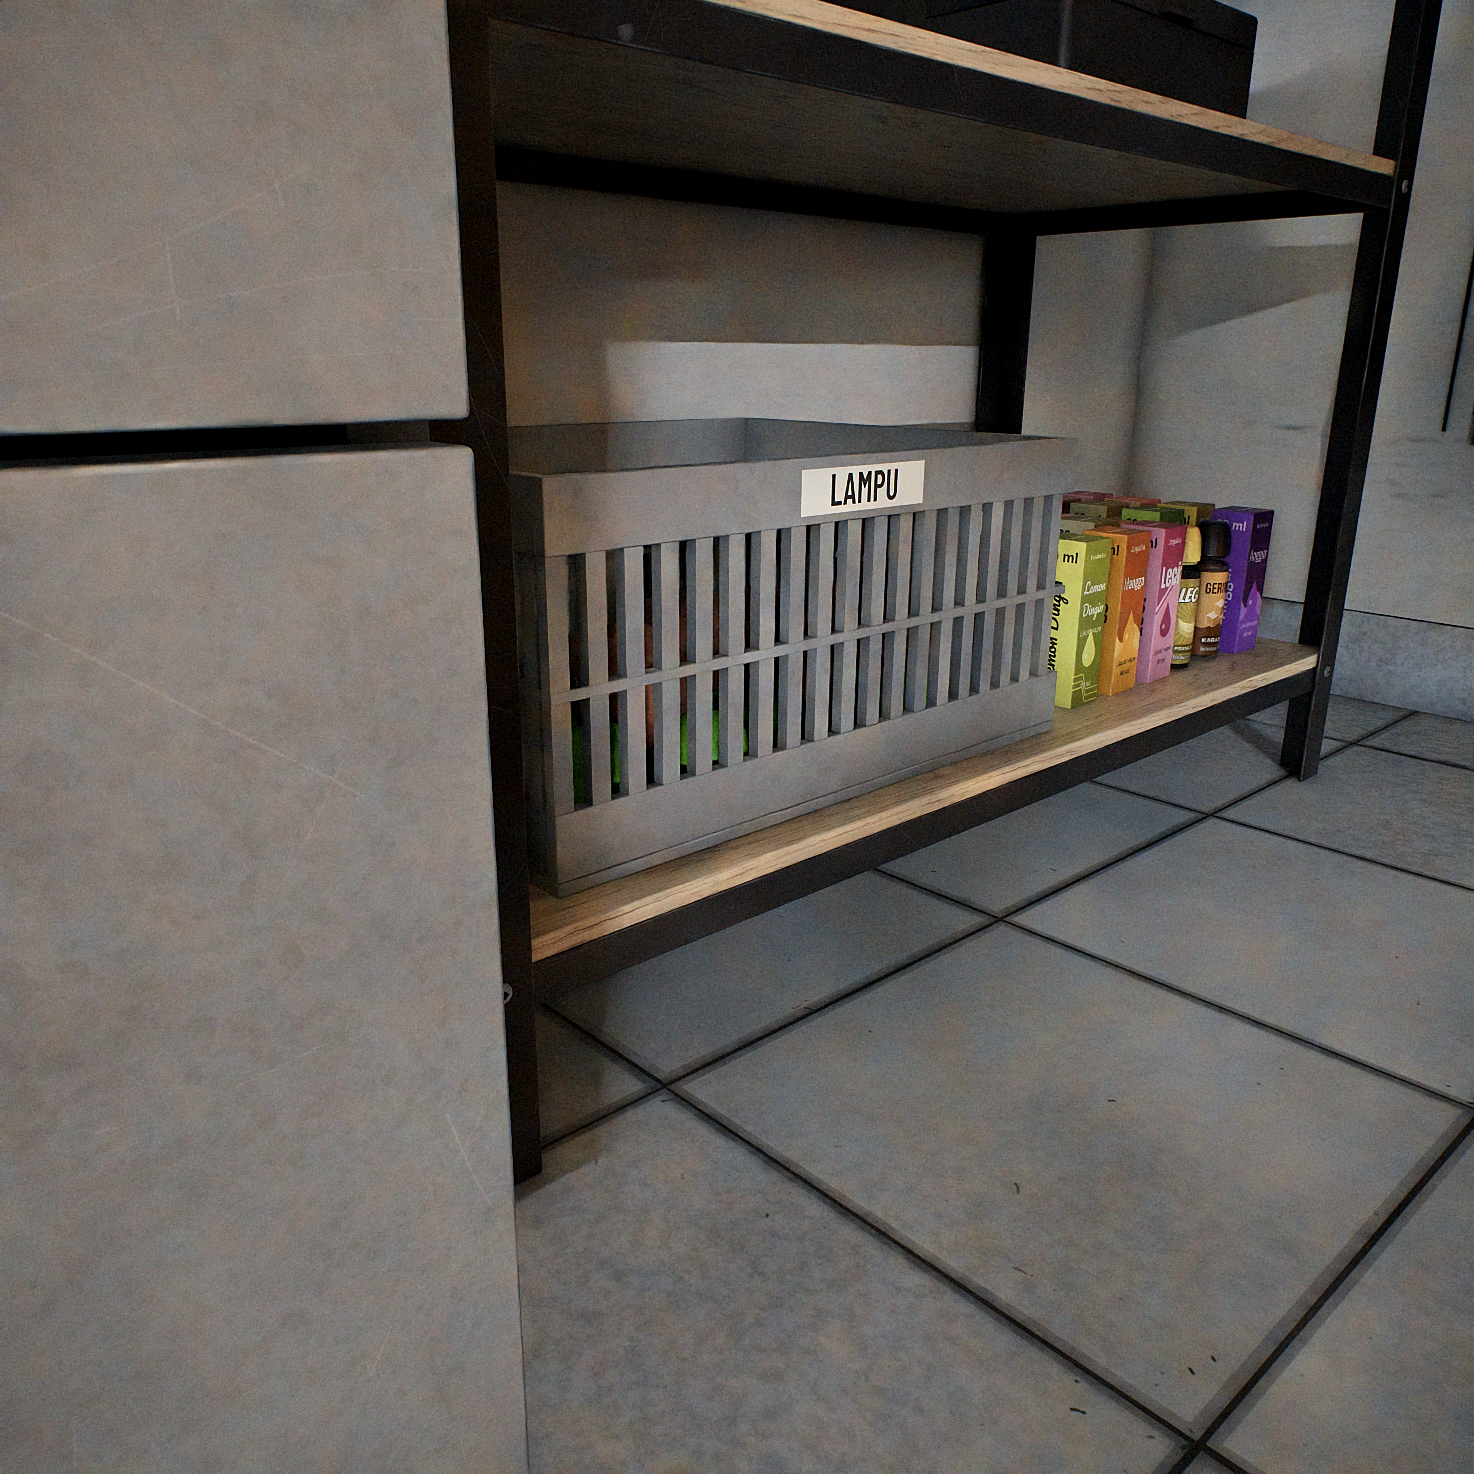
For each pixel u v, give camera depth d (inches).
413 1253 9.20
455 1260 9.50
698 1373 18.31
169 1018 7.48
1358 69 49.65
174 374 6.66
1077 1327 19.23
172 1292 7.91
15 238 6.02
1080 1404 17.82
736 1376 18.26
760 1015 28.19
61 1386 7.55
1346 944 31.82
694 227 39.27
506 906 20.75
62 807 6.78
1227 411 56.37
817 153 34.36
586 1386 18.06
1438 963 30.86
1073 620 35.02
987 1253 20.79
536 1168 22.62
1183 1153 23.44
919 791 28.93
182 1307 7.99
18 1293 7.23
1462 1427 17.49
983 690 31.05
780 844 25.75
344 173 7.03
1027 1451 17.05
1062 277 53.21
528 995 21.53
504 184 34.47
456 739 8.42
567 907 22.76
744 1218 21.59
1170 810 41.08
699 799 24.98
